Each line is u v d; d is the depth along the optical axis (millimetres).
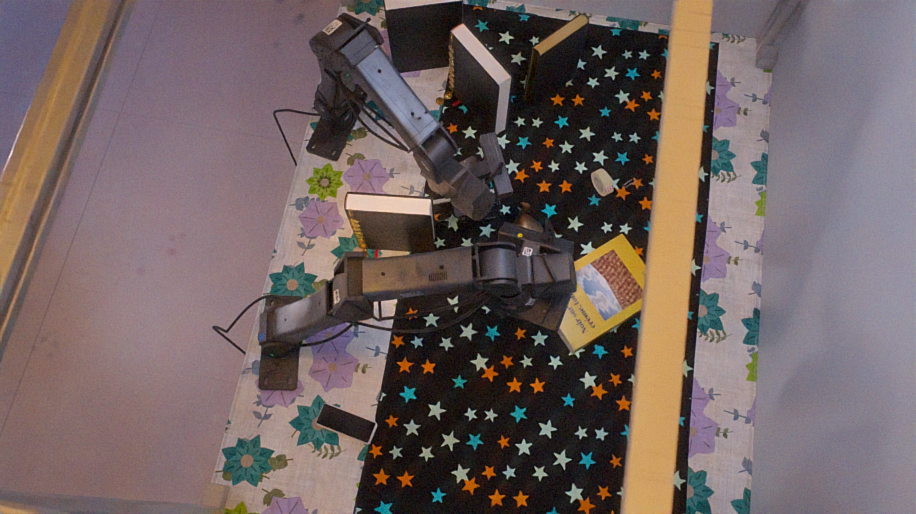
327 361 1539
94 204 2461
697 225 1634
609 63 1764
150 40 2661
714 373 1532
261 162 2510
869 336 1107
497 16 1805
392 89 1313
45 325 2331
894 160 1121
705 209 1646
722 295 1585
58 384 2273
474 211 1388
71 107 740
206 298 2359
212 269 2390
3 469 2194
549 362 1538
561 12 1810
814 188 1399
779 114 1658
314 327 1319
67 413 2245
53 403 2255
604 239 1624
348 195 1422
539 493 1456
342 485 1462
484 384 1524
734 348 1549
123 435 2225
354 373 1531
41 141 736
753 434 1493
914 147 1070
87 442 2219
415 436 1491
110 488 2177
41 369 2287
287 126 2553
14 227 698
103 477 2187
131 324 2332
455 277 1135
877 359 1074
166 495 2171
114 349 2307
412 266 1160
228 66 2627
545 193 1658
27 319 2337
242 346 2311
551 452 1481
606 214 1642
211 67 2626
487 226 1625
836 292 1238
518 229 1296
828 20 1468
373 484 1461
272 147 2527
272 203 2462
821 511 1163
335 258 1610
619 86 1744
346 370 1533
